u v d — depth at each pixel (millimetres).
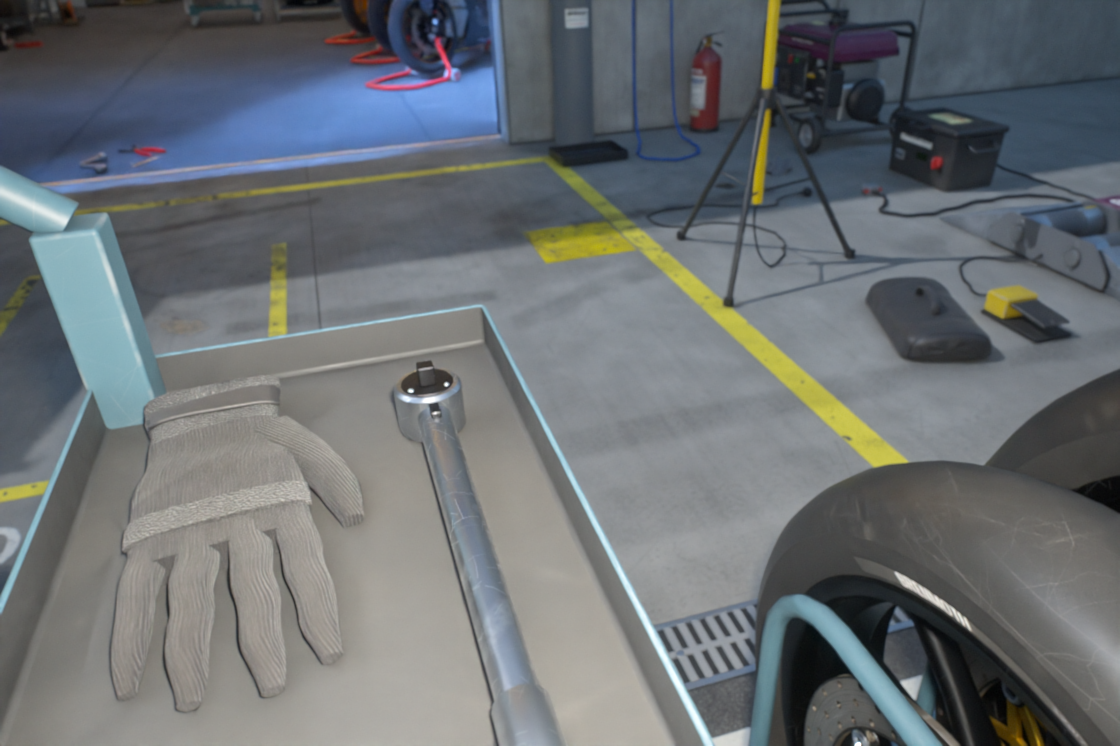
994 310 2332
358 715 312
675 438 1878
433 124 4788
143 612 341
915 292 2322
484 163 4002
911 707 512
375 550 393
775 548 705
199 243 3148
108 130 4973
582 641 339
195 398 480
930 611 505
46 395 2161
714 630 1373
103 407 489
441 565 382
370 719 310
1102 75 5179
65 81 6650
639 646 321
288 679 328
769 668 687
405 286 2708
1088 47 5048
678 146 4147
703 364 2175
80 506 429
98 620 359
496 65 4382
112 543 404
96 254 447
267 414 463
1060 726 418
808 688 748
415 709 313
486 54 7079
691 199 3395
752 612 1405
